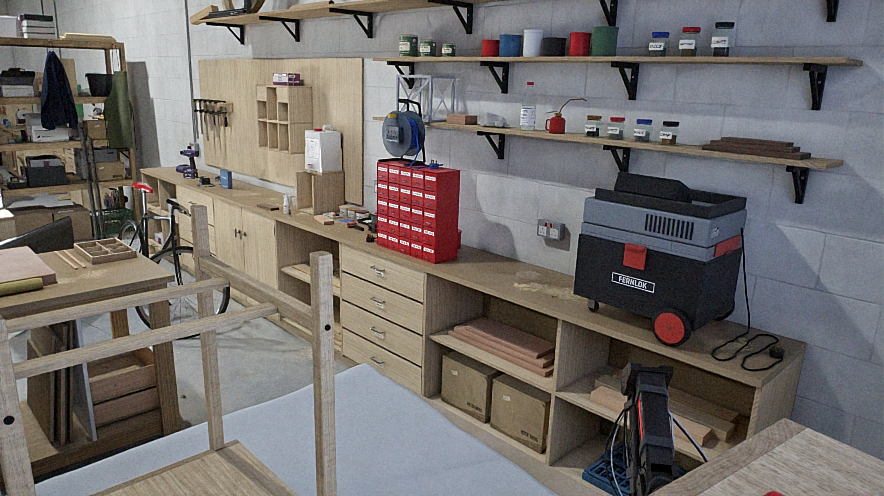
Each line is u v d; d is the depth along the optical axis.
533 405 2.976
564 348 2.769
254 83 5.186
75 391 3.060
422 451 1.623
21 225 6.462
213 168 6.082
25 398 3.538
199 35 5.839
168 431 3.168
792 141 2.328
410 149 3.480
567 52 2.978
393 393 1.917
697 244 2.234
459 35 3.463
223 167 5.874
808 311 2.384
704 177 2.597
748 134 2.440
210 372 1.253
